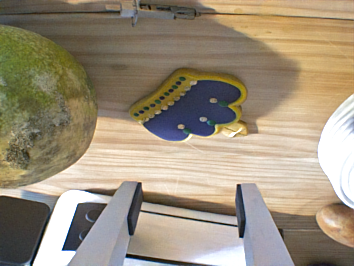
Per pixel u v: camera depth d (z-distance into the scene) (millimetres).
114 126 332
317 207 418
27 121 195
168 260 365
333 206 394
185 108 296
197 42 255
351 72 264
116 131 338
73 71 224
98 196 404
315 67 263
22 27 254
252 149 343
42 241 394
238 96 282
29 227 405
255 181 384
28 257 380
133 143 349
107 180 404
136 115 305
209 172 377
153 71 279
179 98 287
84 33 255
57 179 411
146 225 385
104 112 319
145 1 232
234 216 431
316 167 358
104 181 406
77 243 360
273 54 258
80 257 136
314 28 238
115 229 154
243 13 236
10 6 240
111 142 351
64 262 348
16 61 194
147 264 359
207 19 240
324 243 494
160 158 365
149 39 256
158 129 318
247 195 181
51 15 246
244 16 238
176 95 286
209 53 262
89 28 252
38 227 407
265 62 264
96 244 144
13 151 198
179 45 258
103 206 392
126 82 290
